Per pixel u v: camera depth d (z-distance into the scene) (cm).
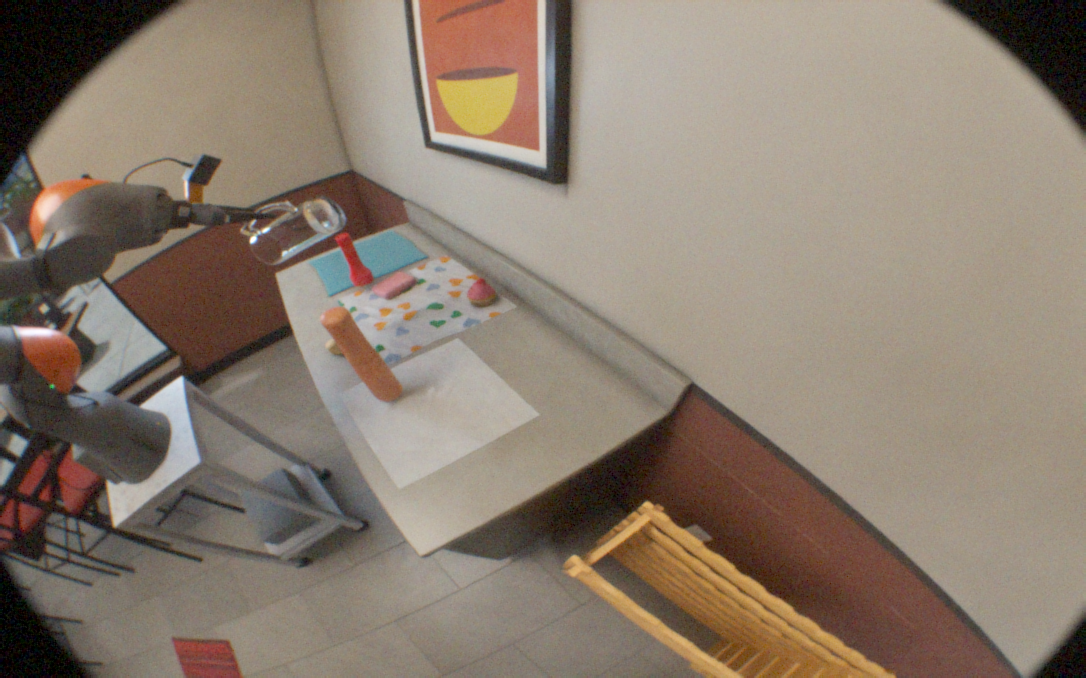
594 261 59.7
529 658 97.9
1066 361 12.9
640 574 111.9
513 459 60.0
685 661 95.1
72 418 34.4
